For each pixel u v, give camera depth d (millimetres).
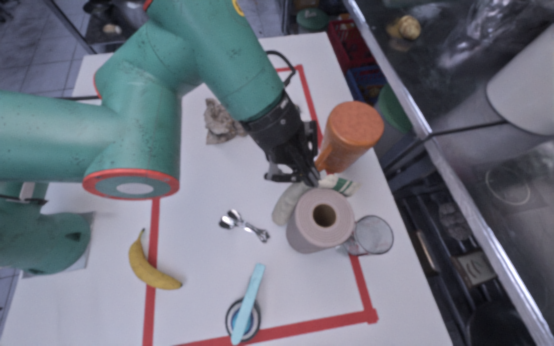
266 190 631
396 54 664
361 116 501
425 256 1094
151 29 211
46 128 168
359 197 625
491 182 489
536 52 484
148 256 553
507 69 554
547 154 521
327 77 823
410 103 594
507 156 518
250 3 2226
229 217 584
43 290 519
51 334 484
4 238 395
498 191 480
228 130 665
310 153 338
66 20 1490
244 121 279
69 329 488
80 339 481
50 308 504
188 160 669
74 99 301
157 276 507
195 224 588
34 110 168
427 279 1053
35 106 171
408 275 542
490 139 538
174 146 221
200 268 543
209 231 581
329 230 358
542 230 446
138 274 507
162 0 182
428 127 551
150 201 614
